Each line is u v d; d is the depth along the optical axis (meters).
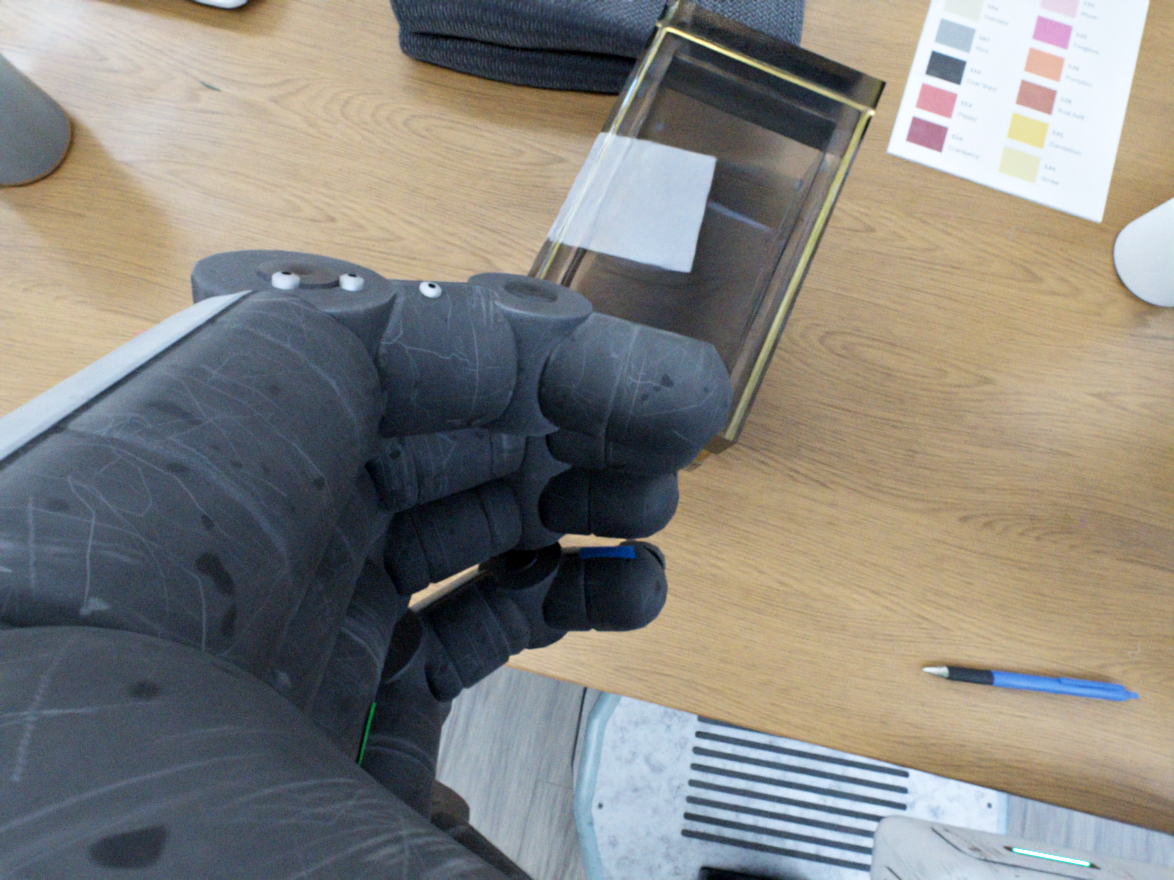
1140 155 0.457
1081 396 0.421
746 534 0.399
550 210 0.438
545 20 0.396
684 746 0.840
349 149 0.443
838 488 0.406
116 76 0.449
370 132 0.446
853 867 0.816
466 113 0.450
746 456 0.408
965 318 0.430
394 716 0.106
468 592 0.127
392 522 0.109
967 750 0.378
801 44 0.468
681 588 0.391
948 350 0.425
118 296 0.418
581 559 0.132
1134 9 0.478
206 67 0.452
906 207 0.445
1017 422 0.417
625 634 0.386
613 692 0.380
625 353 0.075
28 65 0.449
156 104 0.446
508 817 1.057
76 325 0.414
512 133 0.448
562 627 0.132
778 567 0.395
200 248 0.426
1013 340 0.428
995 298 0.433
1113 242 0.443
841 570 0.396
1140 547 0.403
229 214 0.431
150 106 0.445
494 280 0.080
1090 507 0.407
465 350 0.068
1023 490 0.408
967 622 0.392
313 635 0.062
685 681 0.381
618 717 0.844
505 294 0.076
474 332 0.069
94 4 0.460
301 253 0.068
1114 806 0.374
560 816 1.059
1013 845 0.315
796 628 0.389
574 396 0.076
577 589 0.128
